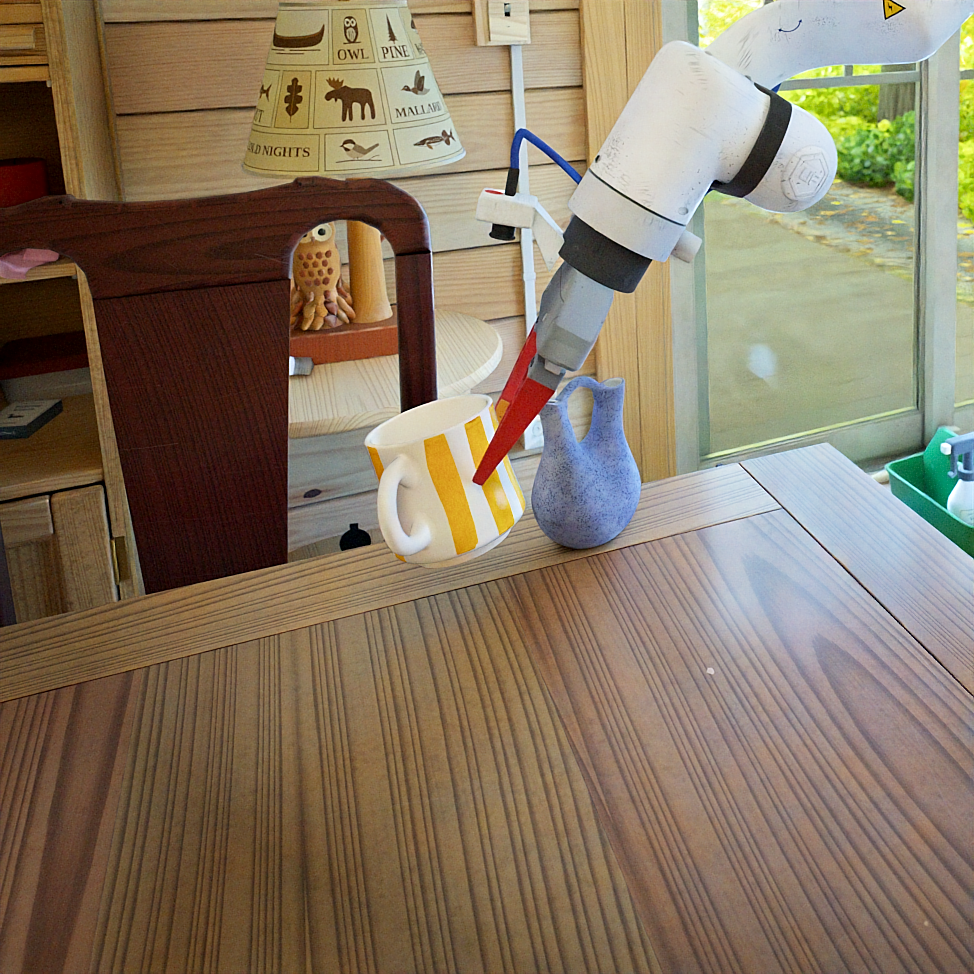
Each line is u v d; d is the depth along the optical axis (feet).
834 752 1.976
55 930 1.632
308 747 2.017
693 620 2.394
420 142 4.956
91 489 4.283
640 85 2.202
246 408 3.174
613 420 2.712
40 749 2.026
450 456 2.154
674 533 2.774
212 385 3.147
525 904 1.662
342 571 2.624
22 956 1.589
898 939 1.589
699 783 1.906
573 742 2.016
